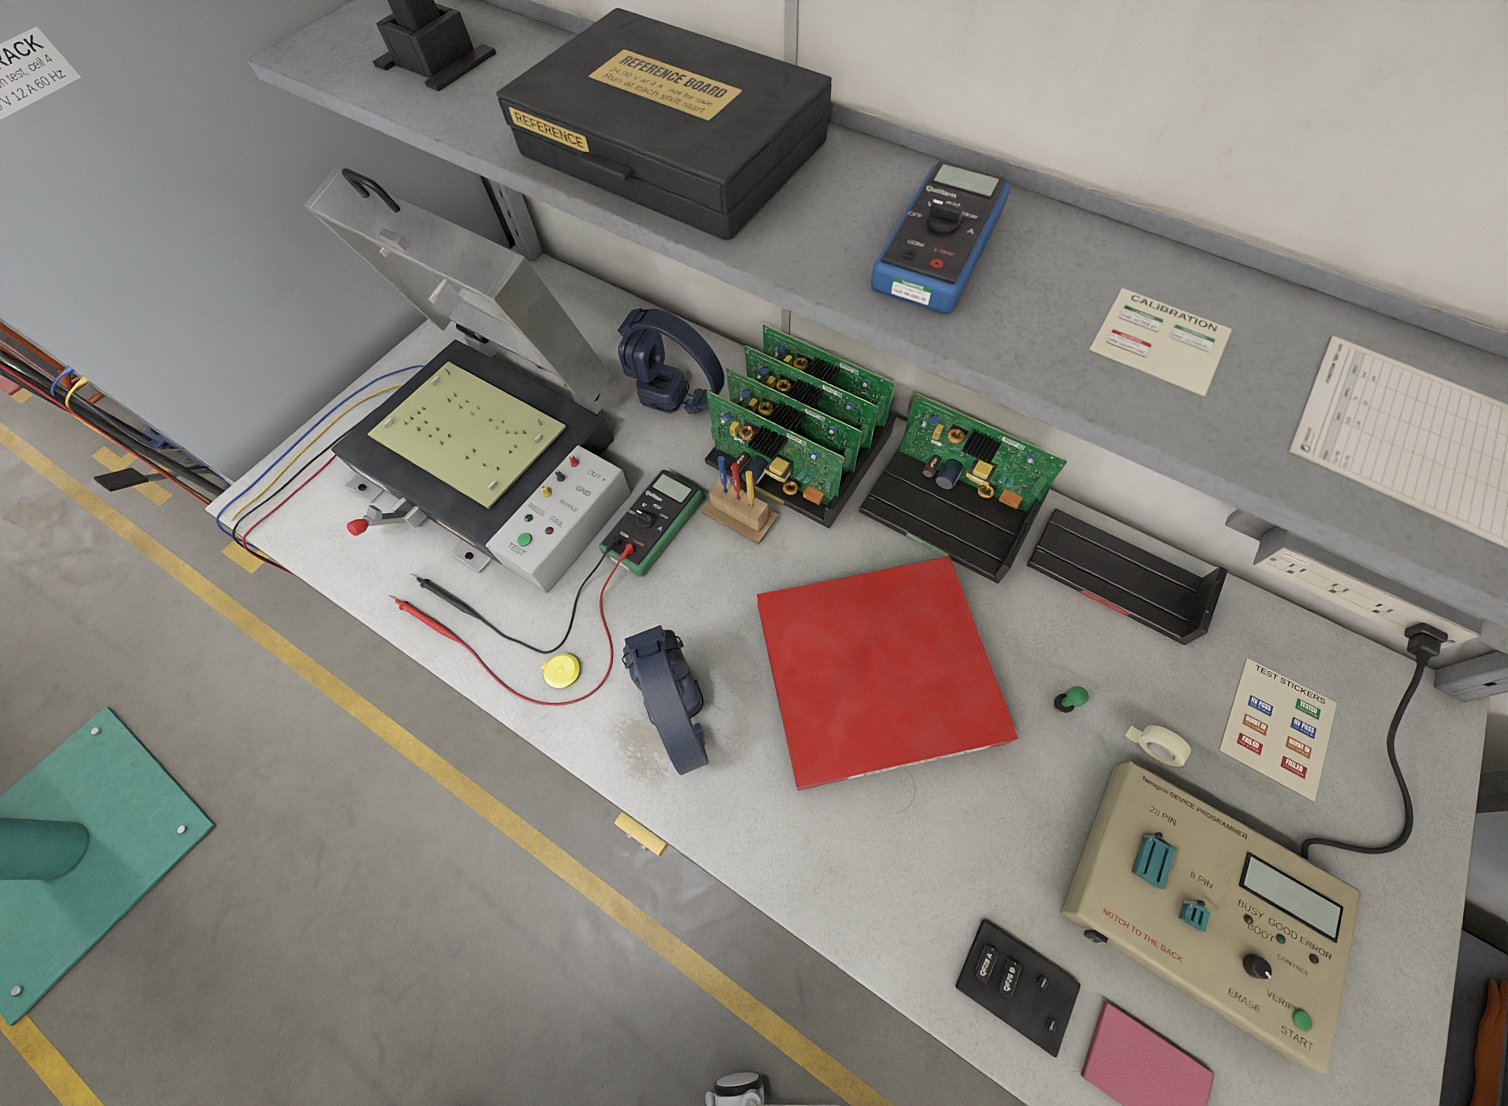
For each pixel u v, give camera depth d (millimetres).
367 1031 1460
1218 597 884
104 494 2124
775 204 652
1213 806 815
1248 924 712
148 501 2109
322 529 1016
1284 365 547
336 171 818
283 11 838
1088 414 526
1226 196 612
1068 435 951
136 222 815
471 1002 1481
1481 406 524
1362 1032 710
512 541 919
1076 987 723
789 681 859
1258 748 845
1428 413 521
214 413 1002
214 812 1674
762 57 659
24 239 738
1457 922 755
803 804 823
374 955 1526
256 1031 1463
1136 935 709
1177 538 993
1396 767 801
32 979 1504
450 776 1704
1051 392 537
